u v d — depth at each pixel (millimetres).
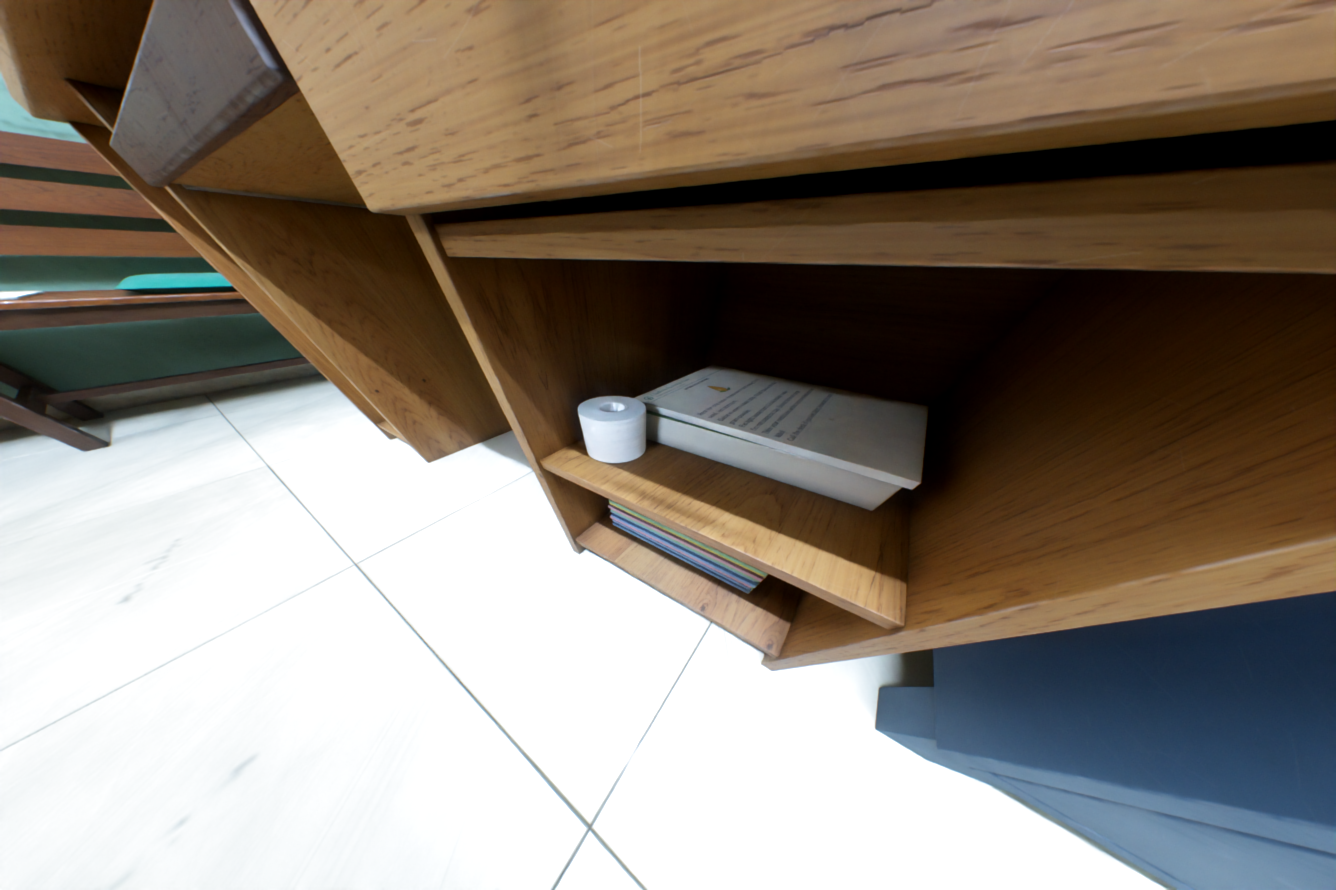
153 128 227
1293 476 81
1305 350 94
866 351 405
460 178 110
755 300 435
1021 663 251
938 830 292
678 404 337
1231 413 101
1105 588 104
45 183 763
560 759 330
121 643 419
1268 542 78
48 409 939
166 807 296
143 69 177
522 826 290
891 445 268
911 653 426
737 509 272
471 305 200
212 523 607
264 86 135
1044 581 125
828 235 83
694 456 345
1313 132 80
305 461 794
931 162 108
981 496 195
